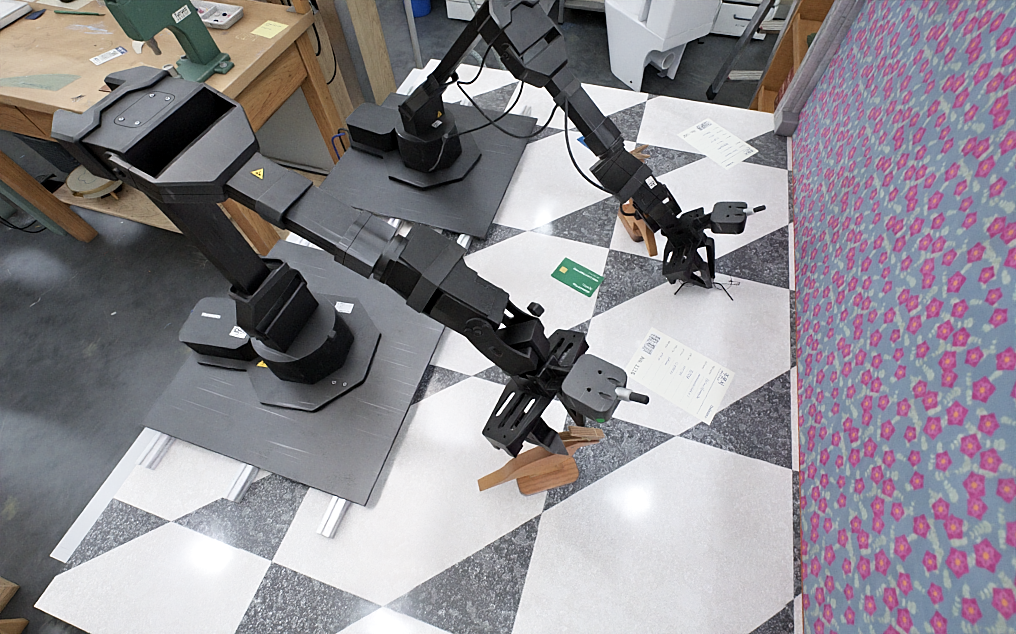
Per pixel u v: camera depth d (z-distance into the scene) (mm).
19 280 1818
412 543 604
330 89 1723
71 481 1394
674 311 788
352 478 625
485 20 602
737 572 578
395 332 747
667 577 577
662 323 775
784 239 868
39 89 1129
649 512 618
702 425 680
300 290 632
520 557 592
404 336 743
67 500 1365
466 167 945
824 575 531
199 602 574
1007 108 440
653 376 724
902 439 465
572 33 2733
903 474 452
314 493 641
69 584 587
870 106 706
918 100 587
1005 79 452
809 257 782
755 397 701
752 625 548
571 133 1051
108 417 1502
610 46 2409
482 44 2689
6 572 1266
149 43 1020
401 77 2524
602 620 554
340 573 587
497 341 403
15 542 1306
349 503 630
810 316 725
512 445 436
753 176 962
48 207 1749
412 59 2619
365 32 1840
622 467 650
